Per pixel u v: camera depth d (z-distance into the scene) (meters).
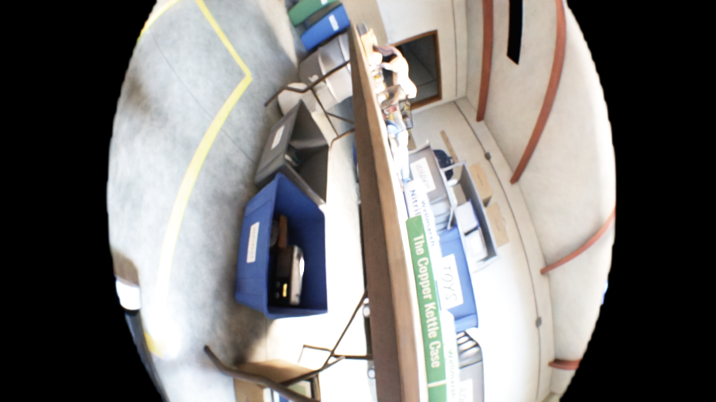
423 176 0.586
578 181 0.482
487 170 2.120
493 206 1.554
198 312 0.301
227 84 0.597
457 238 0.443
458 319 0.350
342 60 1.356
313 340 0.857
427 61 3.542
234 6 0.558
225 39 0.542
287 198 0.722
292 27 1.442
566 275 0.636
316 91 1.077
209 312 0.347
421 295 0.165
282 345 0.629
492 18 1.110
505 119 1.721
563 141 0.654
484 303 1.474
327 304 0.696
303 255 0.849
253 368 0.380
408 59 4.453
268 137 0.896
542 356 0.603
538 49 0.602
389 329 0.148
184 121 0.352
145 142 0.158
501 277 1.478
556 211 0.902
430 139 2.848
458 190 2.246
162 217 0.240
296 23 1.457
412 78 3.895
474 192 1.767
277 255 0.802
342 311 1.303
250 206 0.623
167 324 0.152
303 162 1.212
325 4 1.344
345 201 2.019
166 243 0.242
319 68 1.407
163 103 0.227
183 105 0.338
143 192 0.157
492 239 1.407
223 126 0.577
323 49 1.387
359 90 0.369
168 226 0.262
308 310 0.662
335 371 0.929
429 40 2.860
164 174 0.261
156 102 0.187
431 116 3.066
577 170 0.483
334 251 1.459
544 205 1.142
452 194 1.923
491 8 1.008
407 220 0.205
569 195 0.653
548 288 0.969
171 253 0.256
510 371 0.860
